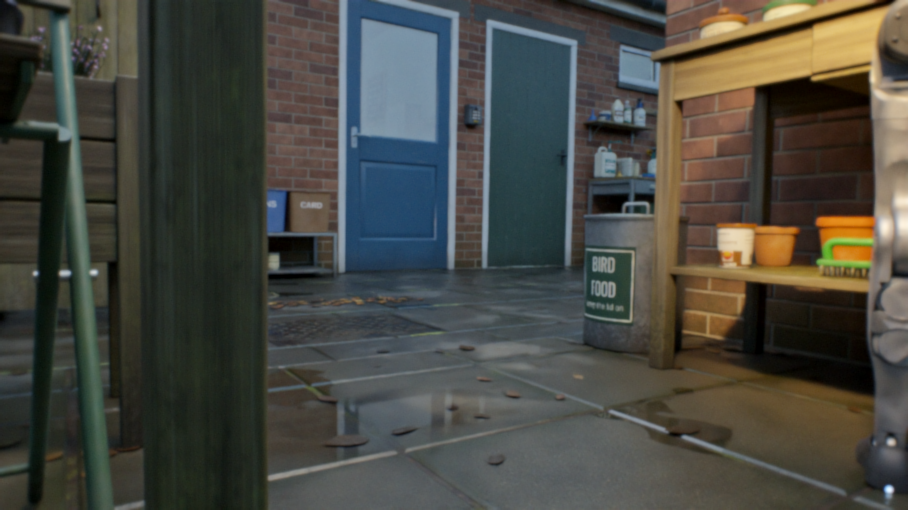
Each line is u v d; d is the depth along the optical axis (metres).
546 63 5.462
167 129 0.265
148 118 0.264
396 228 4.766
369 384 1.392
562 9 5.523
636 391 1.368
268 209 3.823
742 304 1.963
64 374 1.433
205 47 0.272
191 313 0.275
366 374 1.481
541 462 0.946
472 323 2.277
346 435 1.042
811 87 1.658
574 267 5.523
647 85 6.226
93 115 0.919
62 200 0.481
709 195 2.056
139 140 0.297
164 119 0.265
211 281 0.279
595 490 0.848
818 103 1.643
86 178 0.919
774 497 0.834
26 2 0.613
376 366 1.554
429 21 4.806
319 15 4.331
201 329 0.278
